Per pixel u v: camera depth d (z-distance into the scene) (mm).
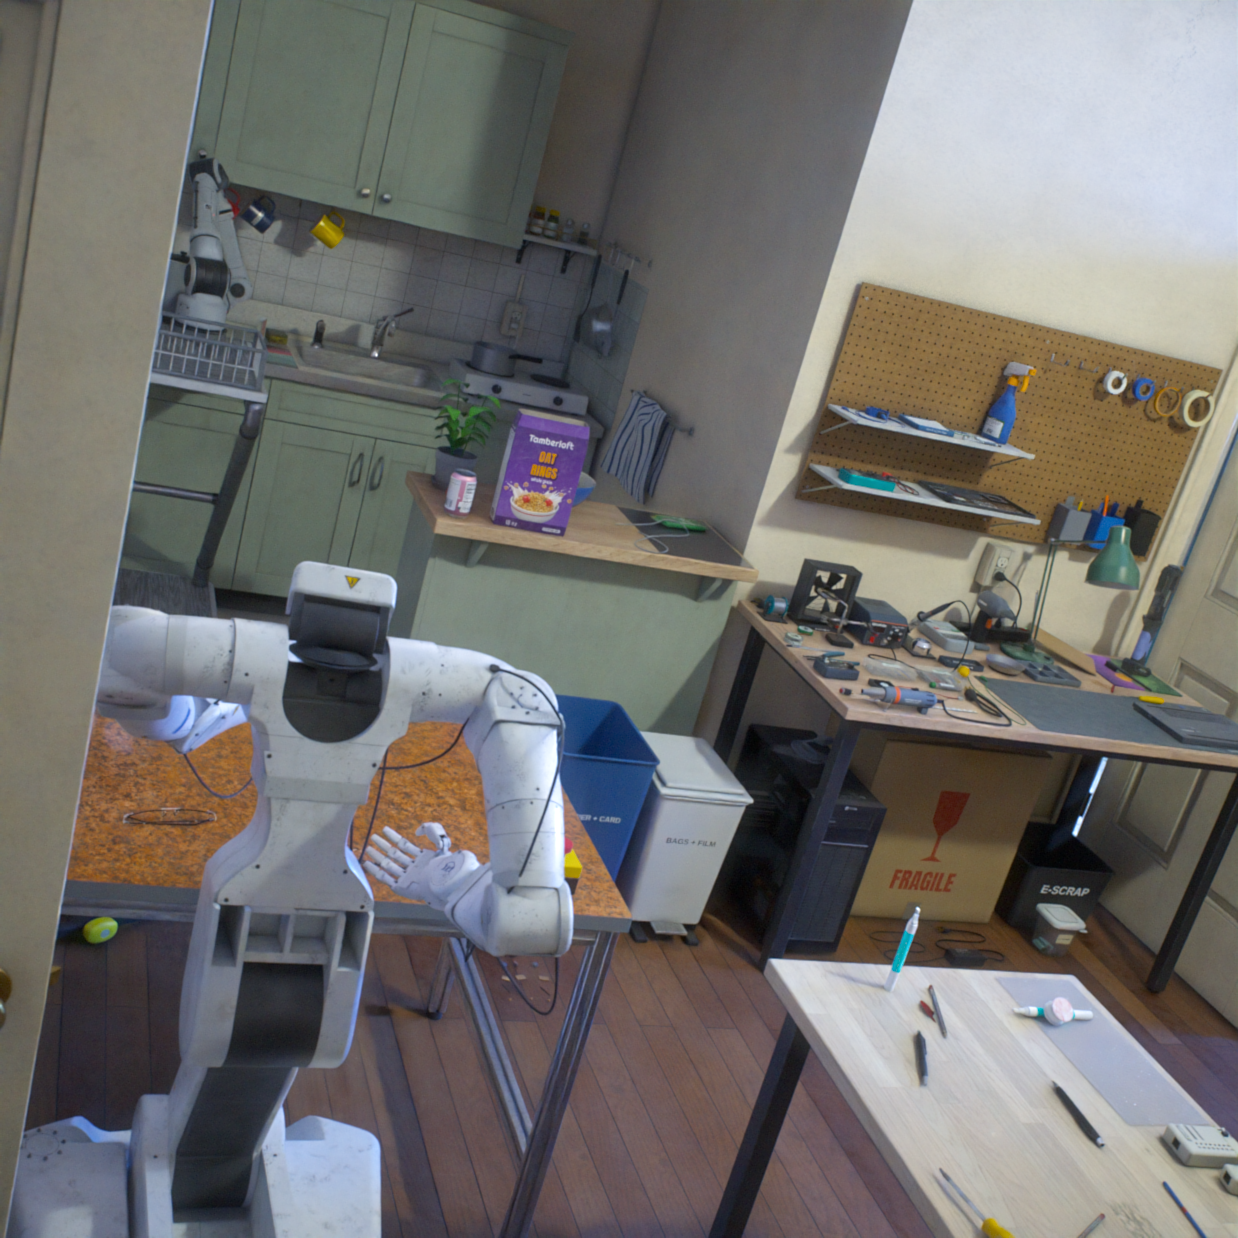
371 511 5124
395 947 3479
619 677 4073
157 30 1217
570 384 5442
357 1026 3162
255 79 4770
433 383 5271
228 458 4921
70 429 1316
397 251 5411
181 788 2424
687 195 4853
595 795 3607
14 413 1296
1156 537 4470
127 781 2401
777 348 4090
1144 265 4129
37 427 1306
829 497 4093
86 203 1250
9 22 1193
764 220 4281
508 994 3416
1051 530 4325
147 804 2349
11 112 1218
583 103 5404
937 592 4343
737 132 4547
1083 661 4367
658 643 4068
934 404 4078
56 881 1477
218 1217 2164
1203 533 4508
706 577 4007
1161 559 4507
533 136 5081
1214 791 4336
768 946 3782
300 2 4723
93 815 2277
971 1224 1892
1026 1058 2305
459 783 2700
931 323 3982
